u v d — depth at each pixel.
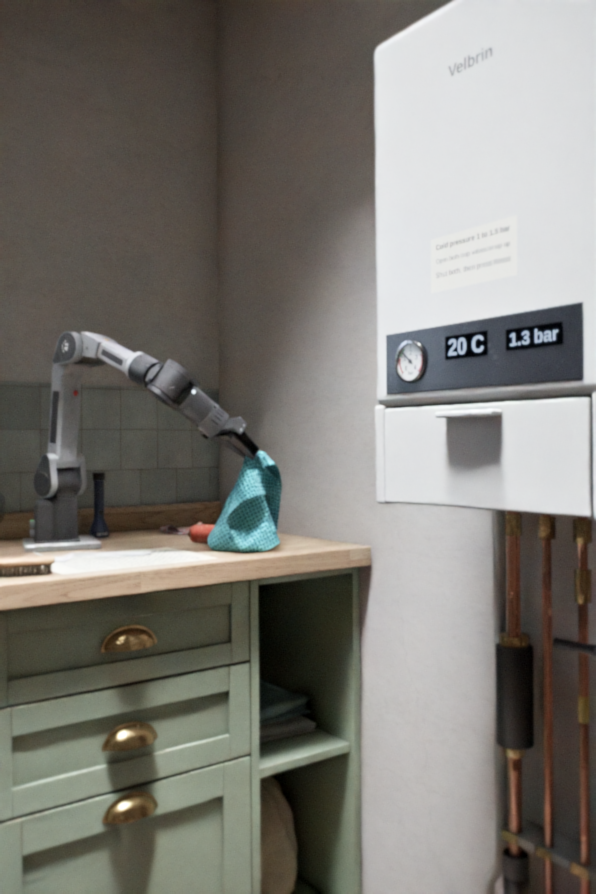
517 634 1.322
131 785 1.417
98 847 1.389
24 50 1.895
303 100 1.881
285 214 1.941
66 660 1.357
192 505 2.126
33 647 1.325
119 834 1.411
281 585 1.924
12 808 1.297
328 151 1.807
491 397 1.065
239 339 2.113
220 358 2.192
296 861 1.754
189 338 2.148
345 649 1.732
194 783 1.489
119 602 1.405
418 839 1.592
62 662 1.353
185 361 2.141
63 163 1.949
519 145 1.021
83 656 1.375
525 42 1.013
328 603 1.779
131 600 1.418
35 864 1.326
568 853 1.257
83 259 1.978
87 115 1.984
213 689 1.513
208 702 1.516
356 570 1.717
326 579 1.784
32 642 1.324
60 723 1.343
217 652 1.519
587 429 0.945
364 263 1.712
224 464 2.179
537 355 0.999
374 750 1.695
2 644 1.289
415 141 1.170
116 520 2.002
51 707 1.334
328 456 1.815
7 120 1.872
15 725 1.300
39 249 1.915
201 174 2.169
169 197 2.113
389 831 1.660
